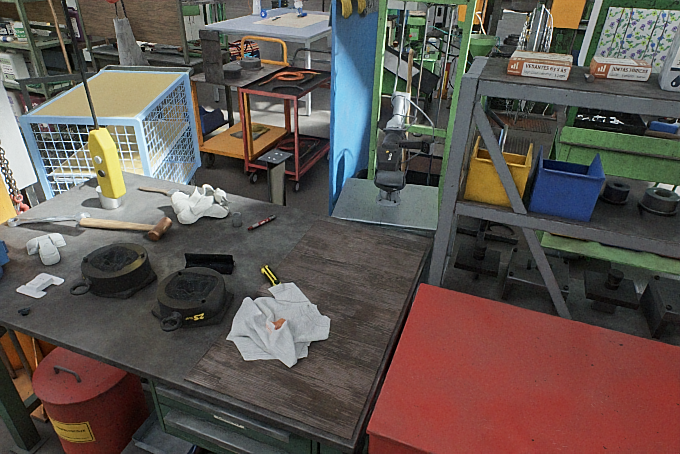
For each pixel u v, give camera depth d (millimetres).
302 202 3665
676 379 1093
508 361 1123
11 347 2110
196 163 3678
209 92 6144
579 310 1403
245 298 1299
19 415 1776
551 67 1090
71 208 1752
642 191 3995
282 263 1489
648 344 1186
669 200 1213
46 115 2487
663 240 1132
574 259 3102
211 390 1071
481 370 1097
